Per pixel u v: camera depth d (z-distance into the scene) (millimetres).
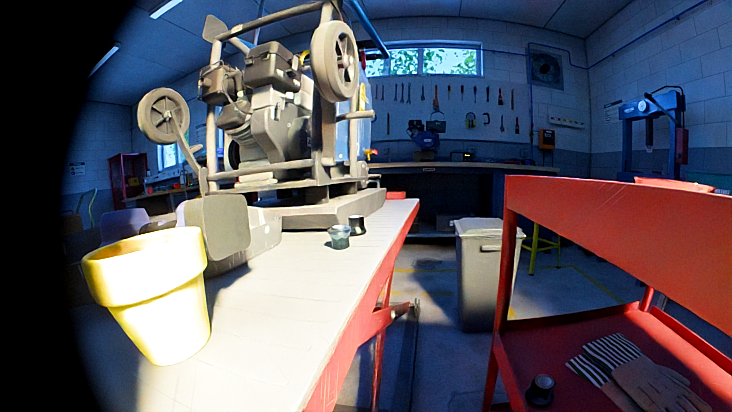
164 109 289
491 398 510
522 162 2428
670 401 202
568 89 2599
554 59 2440
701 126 1124
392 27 2314
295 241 447
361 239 470
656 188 94
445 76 2535
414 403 724
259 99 388
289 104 474
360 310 250
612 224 134
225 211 187
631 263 115
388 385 802
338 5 371
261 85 378
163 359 89
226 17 1406
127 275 65
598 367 324
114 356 71
